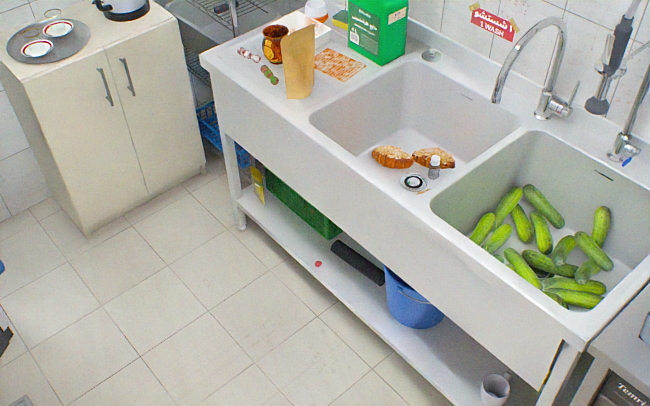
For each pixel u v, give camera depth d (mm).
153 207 2930
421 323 2183
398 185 2121
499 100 1643
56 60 2268
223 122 2325
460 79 2052
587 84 1796
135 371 2351
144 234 2816
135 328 2479
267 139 2113
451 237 1588
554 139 1856
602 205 1833
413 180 2132
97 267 2693
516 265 1837
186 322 2493
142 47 2438
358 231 1940
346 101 2032
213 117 3139
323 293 2575
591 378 1465
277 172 2179
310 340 2425
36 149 2681
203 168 3049
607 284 1825
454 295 1703
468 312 1691
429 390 2273
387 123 2246
